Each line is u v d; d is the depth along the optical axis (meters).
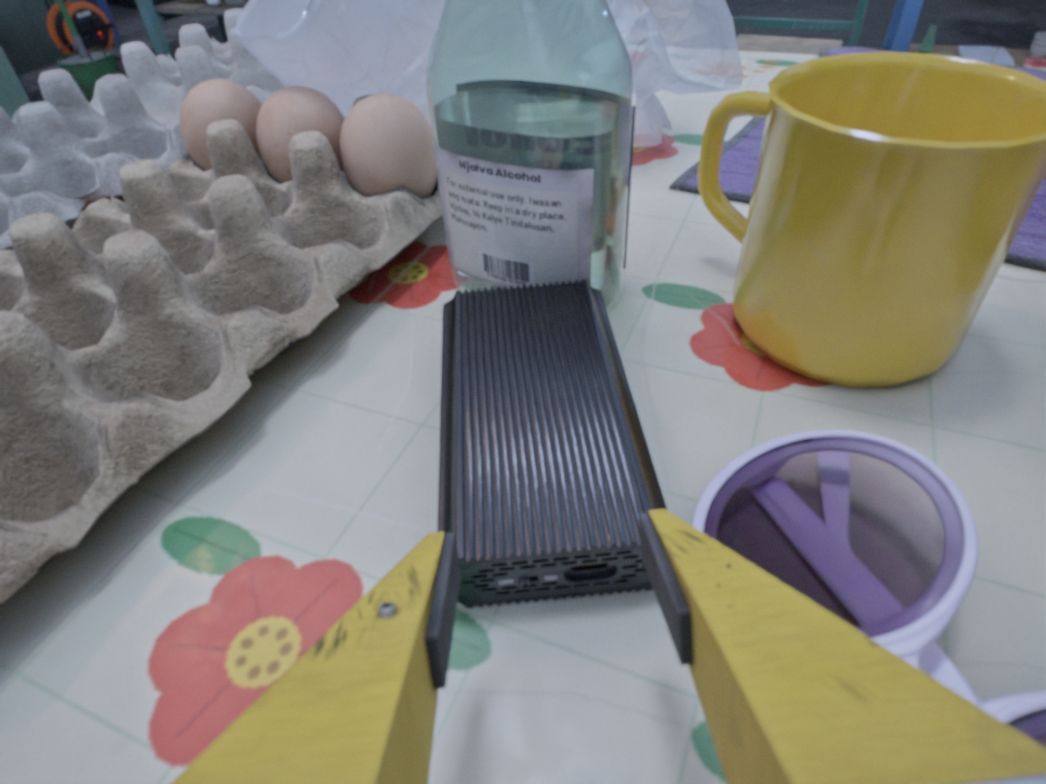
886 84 0.223
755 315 0.228
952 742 0.063
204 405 0.200
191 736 0.147
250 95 0.319
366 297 0.279
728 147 0.373
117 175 0.335
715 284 0.272
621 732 0.143
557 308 0.228
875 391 0.219
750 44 2.288
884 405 0.214
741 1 3.622
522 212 0.231
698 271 0.281
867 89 0.225
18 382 0.185
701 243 0.298
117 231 0.288
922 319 0.197
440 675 0.100
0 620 0.171
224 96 0.308
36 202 0.304
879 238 0.183
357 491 0.198
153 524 0.193
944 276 0.187
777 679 0.075
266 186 0.303
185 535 0.189
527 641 0.160
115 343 0.217
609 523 0.157
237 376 0.210
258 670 0.158
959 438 0.201
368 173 0.281
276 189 0.302
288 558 0.181
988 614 0.158
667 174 0.355
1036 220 0.293
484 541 0.157
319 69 0.297
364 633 0.095
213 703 0.152
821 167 0.182
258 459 0.211
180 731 0.148
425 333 0.257
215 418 0.199
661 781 0.135
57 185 0.343
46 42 3.351
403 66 0.306
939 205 0.173
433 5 0.287
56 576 0.181
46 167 0.339
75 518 0.170
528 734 0.143
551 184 0.220
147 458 0.187
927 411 0.211
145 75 0.425
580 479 0.168
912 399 0.215
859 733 0.066
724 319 0.254
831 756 0.063
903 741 0.064
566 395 0.192
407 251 0.307
